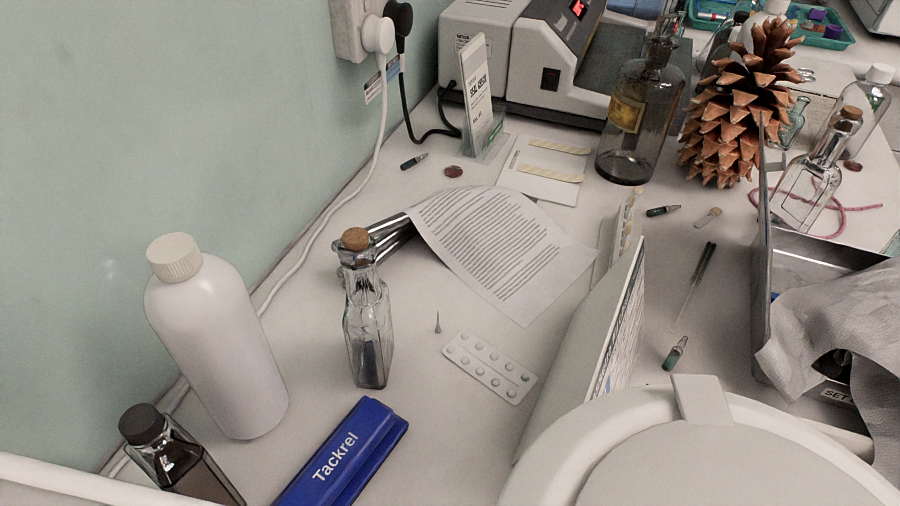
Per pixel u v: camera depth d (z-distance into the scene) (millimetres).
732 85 628
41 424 344
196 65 392
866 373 417
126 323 394
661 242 600
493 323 511
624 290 384
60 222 321
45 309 326
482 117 716
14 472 107
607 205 649
